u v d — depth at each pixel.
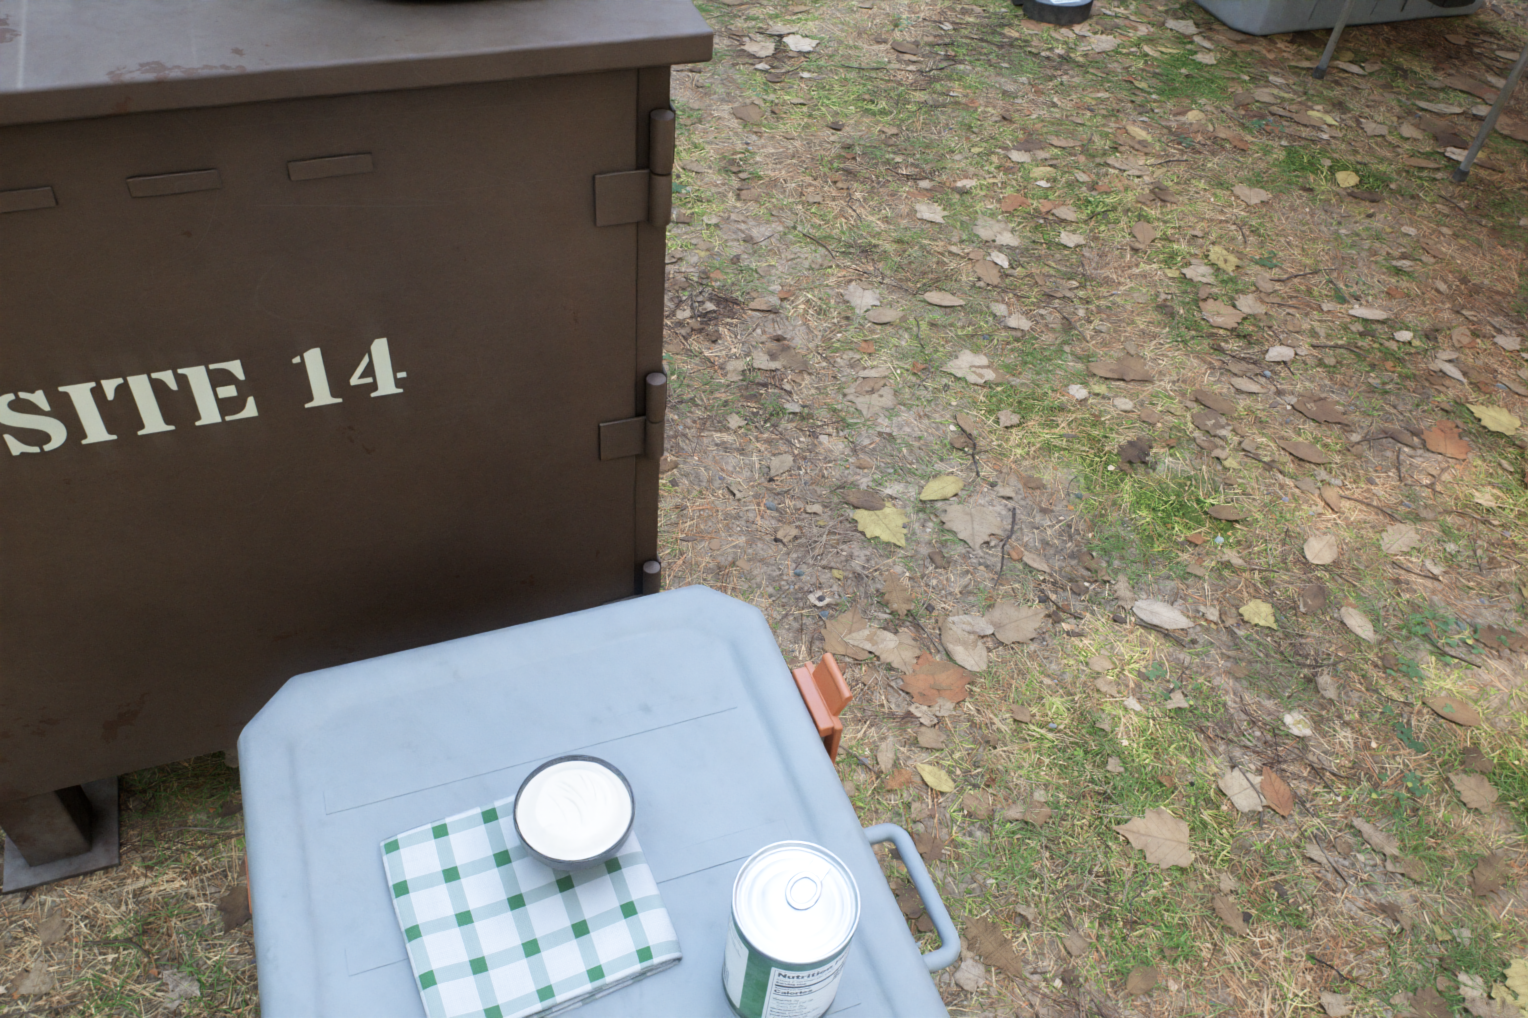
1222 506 1.803
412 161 0.852
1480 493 1.873
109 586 1.022
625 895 0.799
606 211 0.932
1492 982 1.311
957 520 1.738
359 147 0.832
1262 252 2.307
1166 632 1.622
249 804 0.830
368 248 0.887
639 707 0.916
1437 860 1.413
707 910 0.807
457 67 0.799
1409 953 1.328
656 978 0.773
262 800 0.830
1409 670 1.613
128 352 0.878
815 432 1.848
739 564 1.650
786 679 0.938
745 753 0.895
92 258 0.821
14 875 1.259
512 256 0.935
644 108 0.892
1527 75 2.970
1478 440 1.965
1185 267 2.254
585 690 0.923
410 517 1.088
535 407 1.049
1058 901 1.339
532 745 0.884
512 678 0.925
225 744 1.214
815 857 0.722
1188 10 3.091
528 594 1.217
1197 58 2.891
